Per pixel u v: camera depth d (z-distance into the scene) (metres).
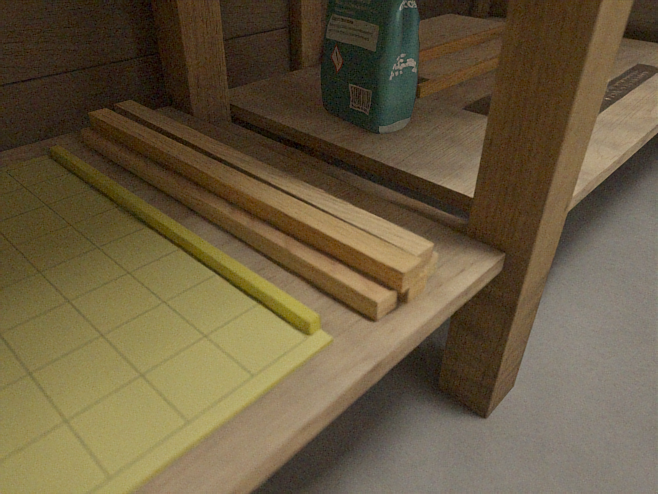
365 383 0.327
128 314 0.357
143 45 0.690
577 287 0.713
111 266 0.401
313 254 0.393
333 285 0.376
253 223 0.429
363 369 0.324
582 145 0.397
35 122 0.631
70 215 0.462
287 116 0.681
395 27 0.559
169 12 0.623
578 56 0.333
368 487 0.471
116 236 0.436
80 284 0.383
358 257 0.371
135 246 0.424
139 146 0.531
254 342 0.336
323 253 0.395
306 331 0.342
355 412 0.538
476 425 0.527
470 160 0.577
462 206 0.520
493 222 0.429
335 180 0.533
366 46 0.592
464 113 0.698
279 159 0.573
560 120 0.357
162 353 0.327
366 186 0.562
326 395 0.307
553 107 0.357
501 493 0.467
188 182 0.487
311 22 0.850
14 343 0.333
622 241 0.808
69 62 0.632
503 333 0.469
